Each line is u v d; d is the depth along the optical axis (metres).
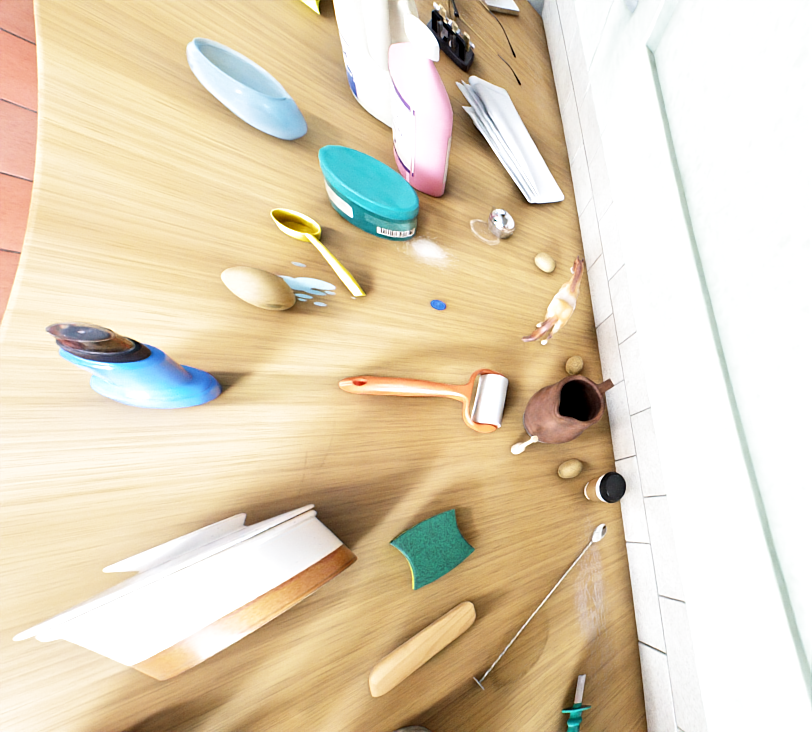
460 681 0.469
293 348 0.457
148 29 0.502
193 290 0.430
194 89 0.502
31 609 0.341
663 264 0.194
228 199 0.476
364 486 0.454
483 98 0.747
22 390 0.365
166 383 0.363
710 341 0.163
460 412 0.556
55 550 0.350
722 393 0.156
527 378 0.662
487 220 0.719
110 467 0.370
